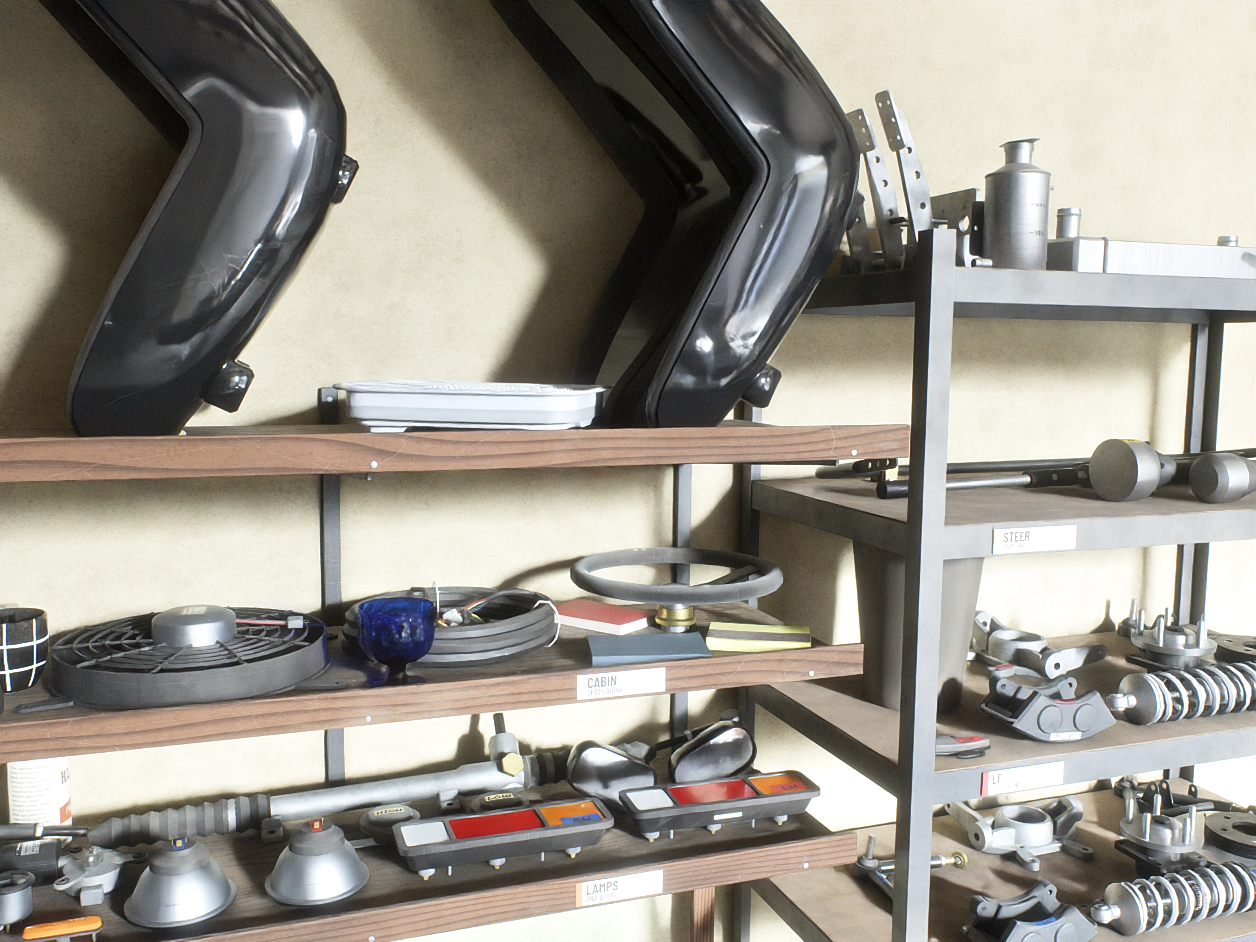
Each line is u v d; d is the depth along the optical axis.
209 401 1.337
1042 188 1.744
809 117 1.529
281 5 1.770
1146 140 2.389
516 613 1.850
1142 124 2.380
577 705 2.071
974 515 1.693
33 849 1.552
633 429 1.400
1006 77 2.251
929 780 1.623
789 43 1.520
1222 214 2.483
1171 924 1.881
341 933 1.439
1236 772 2.679
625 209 2.002
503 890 1.512
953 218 2.007
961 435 2.304
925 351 1.553
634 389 1.717
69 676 1.440
